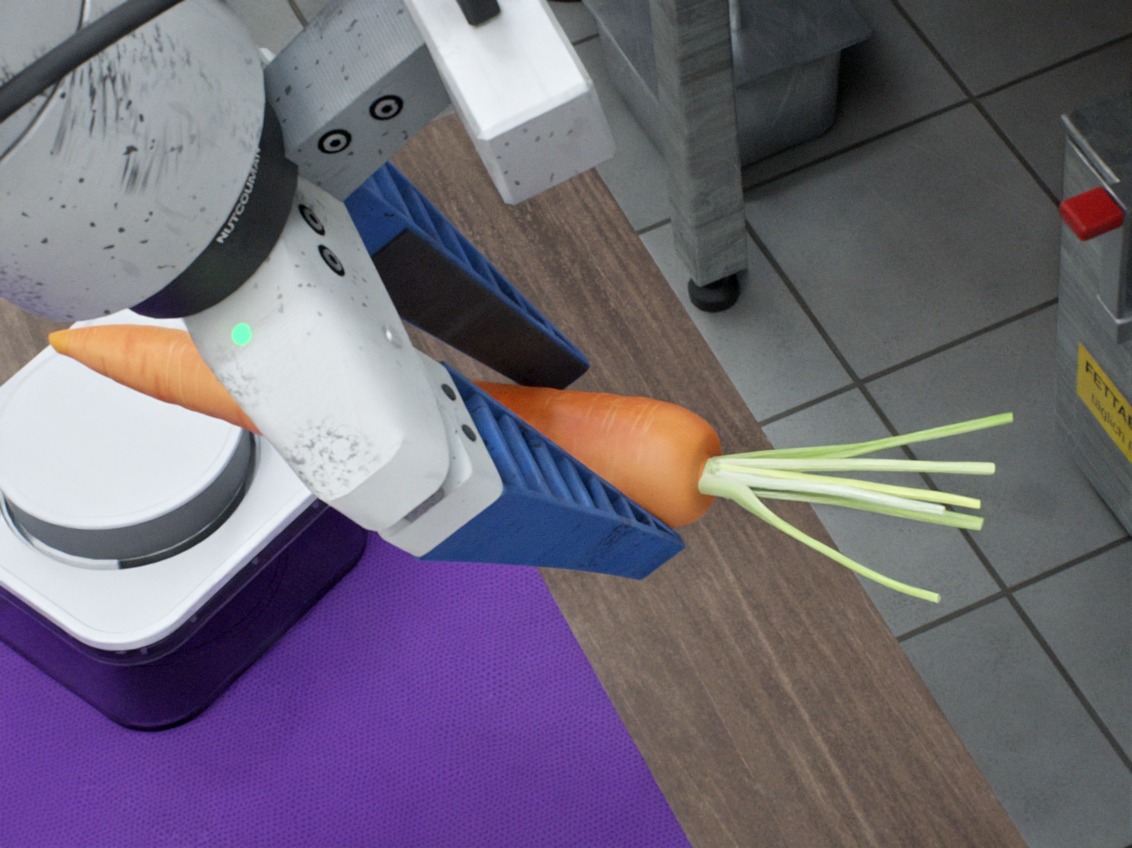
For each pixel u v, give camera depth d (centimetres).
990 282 213.3
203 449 107.1
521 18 61.1
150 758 109.0
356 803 107.0
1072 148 179.6
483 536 67.1
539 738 108.0
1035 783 187.3
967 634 194.8
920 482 202.8
